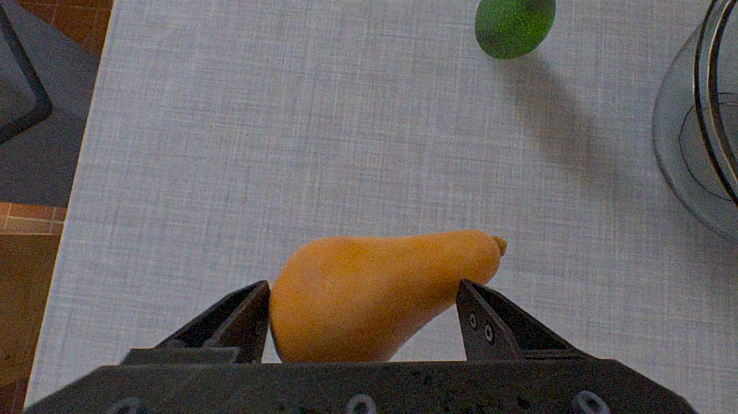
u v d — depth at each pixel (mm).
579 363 53
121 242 284
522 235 281
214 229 285
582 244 279
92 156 294
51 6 1279
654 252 277
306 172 290
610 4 305
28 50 624
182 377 50
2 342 949
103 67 304
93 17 1271
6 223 1181
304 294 102
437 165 289
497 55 262
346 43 304
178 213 287
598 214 282
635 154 288
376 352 106
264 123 295
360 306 102
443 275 124
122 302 278
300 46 304
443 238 136
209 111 297
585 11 304
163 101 299
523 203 284
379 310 105
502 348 85
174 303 278
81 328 276
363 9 307
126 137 295
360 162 290
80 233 286
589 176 286
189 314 276
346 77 300
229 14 309
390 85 298
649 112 292
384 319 106
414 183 287
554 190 285
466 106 295
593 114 292
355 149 291
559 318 272
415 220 283
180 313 276
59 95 633
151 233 285
